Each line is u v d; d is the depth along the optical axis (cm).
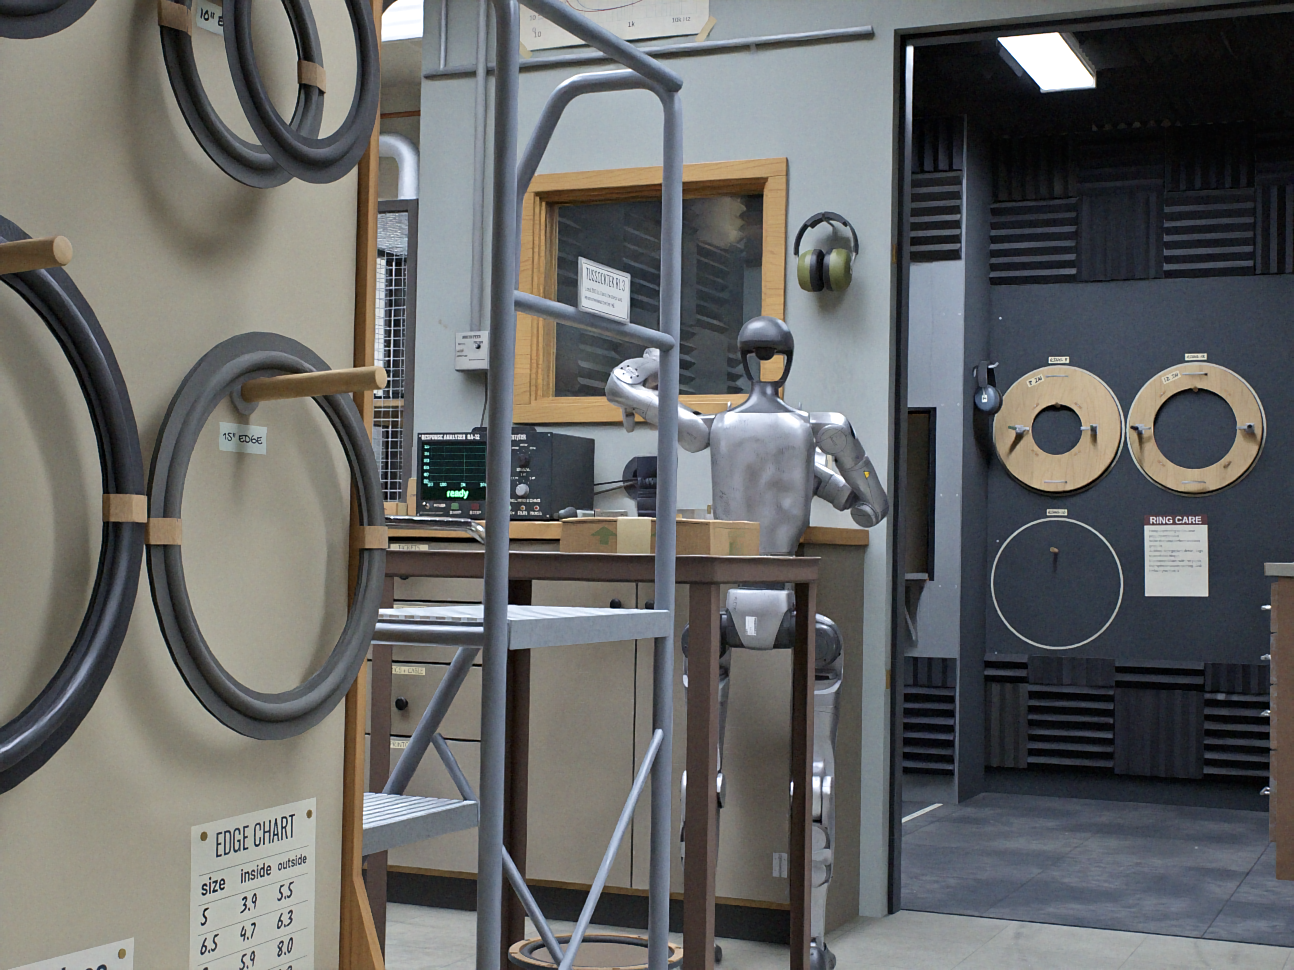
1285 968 393.1
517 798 305.0
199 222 171.0
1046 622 669.6
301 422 186.0
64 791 154.9
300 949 186.1
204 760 172.0
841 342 448.6
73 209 155.6
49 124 153.0
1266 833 586.3
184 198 169.0
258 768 179.6
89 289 157.4
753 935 410.1
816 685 382.4
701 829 246.3
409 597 439.9
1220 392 646.9
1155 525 655.8
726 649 386.5
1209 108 633.9
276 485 182.1
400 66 754.1
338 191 191.9
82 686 147.6
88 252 157.3
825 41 453.1
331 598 191.0
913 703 645.7
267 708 171.1
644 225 597.8
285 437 183.5
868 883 441.0
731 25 463.0
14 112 149.3
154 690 165.4
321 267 189.1
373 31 180.5
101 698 159.0
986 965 390.1
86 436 157.2
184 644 161.5
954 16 440.7
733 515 380.7
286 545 183.7
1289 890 484.7
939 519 647.1
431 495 456.7
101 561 151.9
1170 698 649.3
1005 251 678.3
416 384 494.8
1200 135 651.8
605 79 242.1
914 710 645.0
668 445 236.9
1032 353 675.3
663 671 235.9
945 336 648.7
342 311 192.7
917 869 505.7
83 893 157.1
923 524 685.6
